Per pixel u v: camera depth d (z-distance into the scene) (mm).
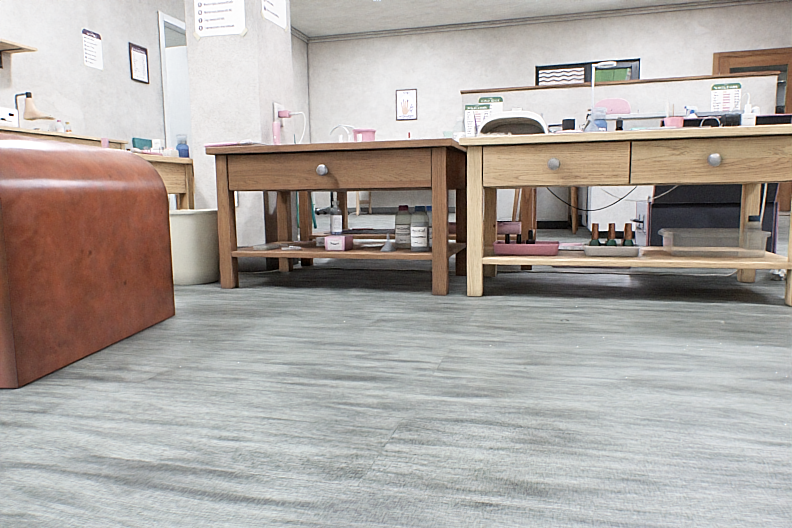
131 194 1269
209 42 2236
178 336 1257
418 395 867
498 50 8505
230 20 2202
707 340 1163
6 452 693
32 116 4143
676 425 744
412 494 582
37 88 4467
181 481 615
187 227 1956
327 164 1763
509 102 5090
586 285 1865
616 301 1587
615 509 550
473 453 672
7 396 890
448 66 8715
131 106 5453
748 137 1468
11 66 4253
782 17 7557
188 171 2371
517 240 1806
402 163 1703
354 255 1775
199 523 536
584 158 1573
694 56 7866
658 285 1846
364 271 2281
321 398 860
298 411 810
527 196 2221
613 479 607
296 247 2009
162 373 994
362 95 9105
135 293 1281
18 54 4306
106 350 1150
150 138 5714
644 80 4783
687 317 1375
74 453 687
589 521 530
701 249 1850
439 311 1485
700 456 657
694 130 1476
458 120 2281
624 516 538
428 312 1474
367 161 1730
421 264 2483
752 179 1476
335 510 554
